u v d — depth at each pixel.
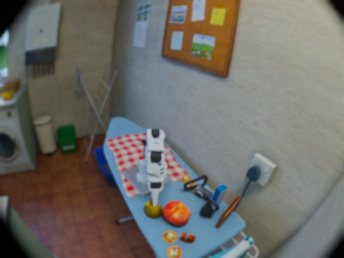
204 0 0.664
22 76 1.475
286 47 0.440
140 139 1.029
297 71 0.430
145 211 0.583
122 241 1.184
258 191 0.622
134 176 0.736
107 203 1.506
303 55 0.398
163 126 1.190
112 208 1.468
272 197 0.566
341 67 0.299
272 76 0.511
